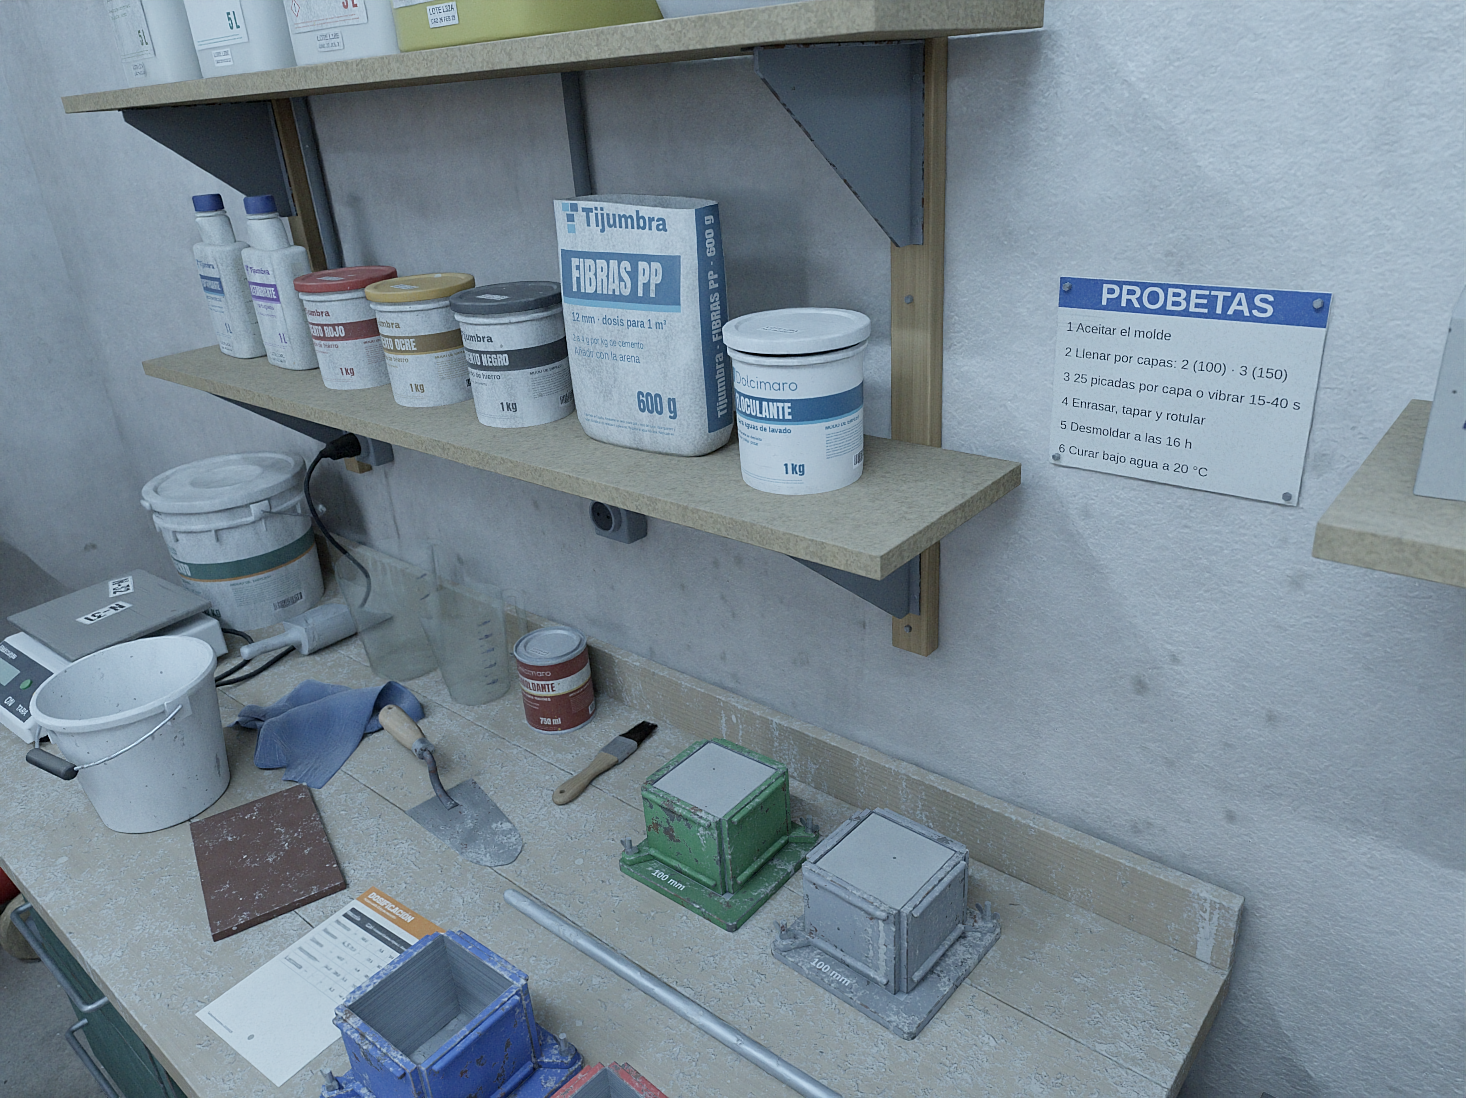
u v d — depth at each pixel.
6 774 1.430
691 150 1.103
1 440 2.401
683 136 1.103
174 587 1.699
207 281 1.558
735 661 1.355
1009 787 1.130
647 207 0.940
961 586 1.076
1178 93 0.783
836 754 1.232
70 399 2.491
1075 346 0.901
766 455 0.907
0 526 2.437
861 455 0.935
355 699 1.453
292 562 1.790
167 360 1.607
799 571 1.221
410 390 1.253
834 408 0.885
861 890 0.962
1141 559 0.936
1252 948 1.004
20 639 1.634
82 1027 1.890
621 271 0.976
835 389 0.879
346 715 1.447
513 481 1.539
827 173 1.005
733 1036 0.940
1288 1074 1.028
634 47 0.766
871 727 1.235
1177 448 0.875
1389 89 0.699
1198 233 0.808
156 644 1.372
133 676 1.373
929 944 0.984
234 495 1.677
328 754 1.419
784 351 0.852
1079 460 0.936
